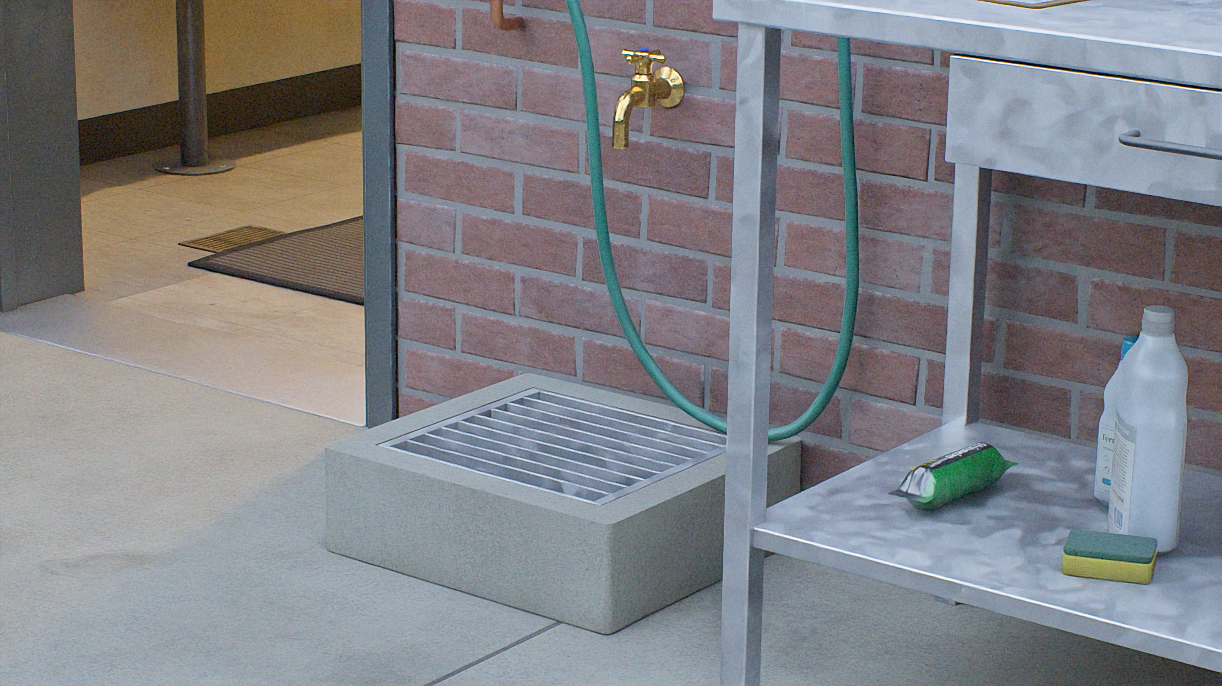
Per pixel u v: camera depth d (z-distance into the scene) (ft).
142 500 12.414
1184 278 10.586
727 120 11.762
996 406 11.254
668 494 11.136
